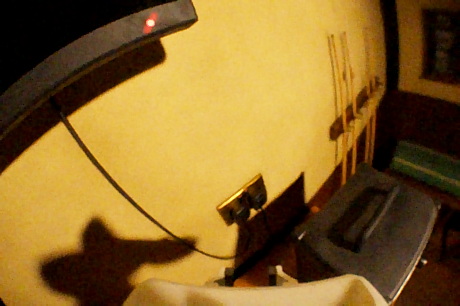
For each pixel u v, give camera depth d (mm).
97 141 228
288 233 629
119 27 124
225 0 273
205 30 274
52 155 187
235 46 316
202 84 304
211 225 414
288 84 428
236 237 487
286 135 477
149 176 294
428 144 1067
